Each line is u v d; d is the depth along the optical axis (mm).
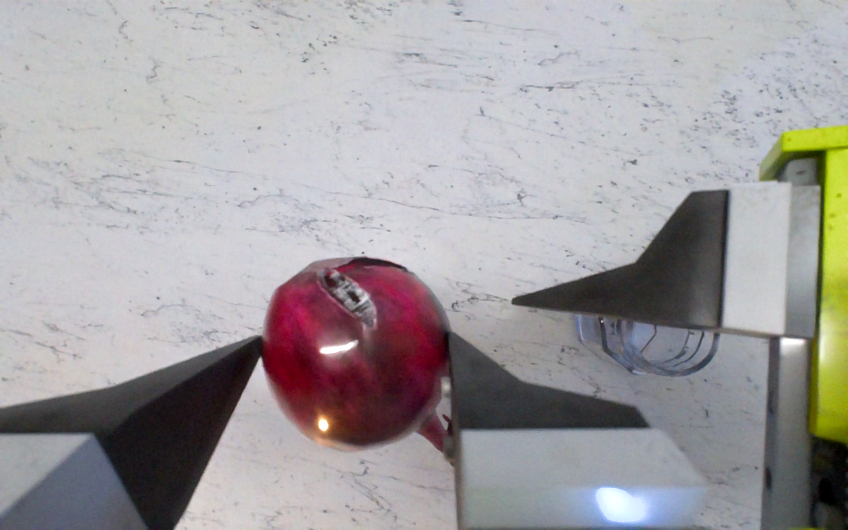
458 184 241
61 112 267
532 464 56
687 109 232
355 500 233
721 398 220
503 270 235
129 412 72
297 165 250
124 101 264
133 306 253
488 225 237
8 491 54
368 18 253
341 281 111
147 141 260
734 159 228
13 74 273
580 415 68
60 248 260
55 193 264
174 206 256
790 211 88
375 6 253
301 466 237
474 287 236
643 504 53
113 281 256
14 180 267
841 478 79
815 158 92
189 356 248
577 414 68
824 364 82
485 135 241
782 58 230
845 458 79
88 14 271
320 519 234
